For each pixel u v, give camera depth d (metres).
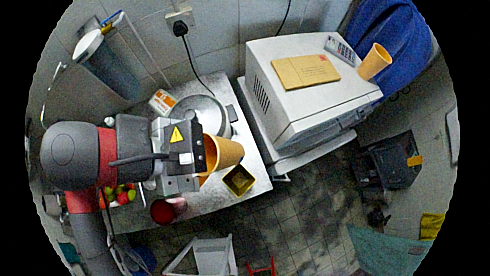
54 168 0.076
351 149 1.493
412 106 0.702
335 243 1.212
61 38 0.136
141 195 0.531
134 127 0.186
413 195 0.773
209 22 0.430
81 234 0.130
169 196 0.539
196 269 1.147
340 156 1.472
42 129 0.301
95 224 0.168
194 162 0.167
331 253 1.180
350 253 1.159
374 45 0.328
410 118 0.754
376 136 1.219
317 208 1.329
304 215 1.313
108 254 0.158
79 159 0.106
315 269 1.135
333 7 0.459
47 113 0.287
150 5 0.280
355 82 0.425
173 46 0.465
